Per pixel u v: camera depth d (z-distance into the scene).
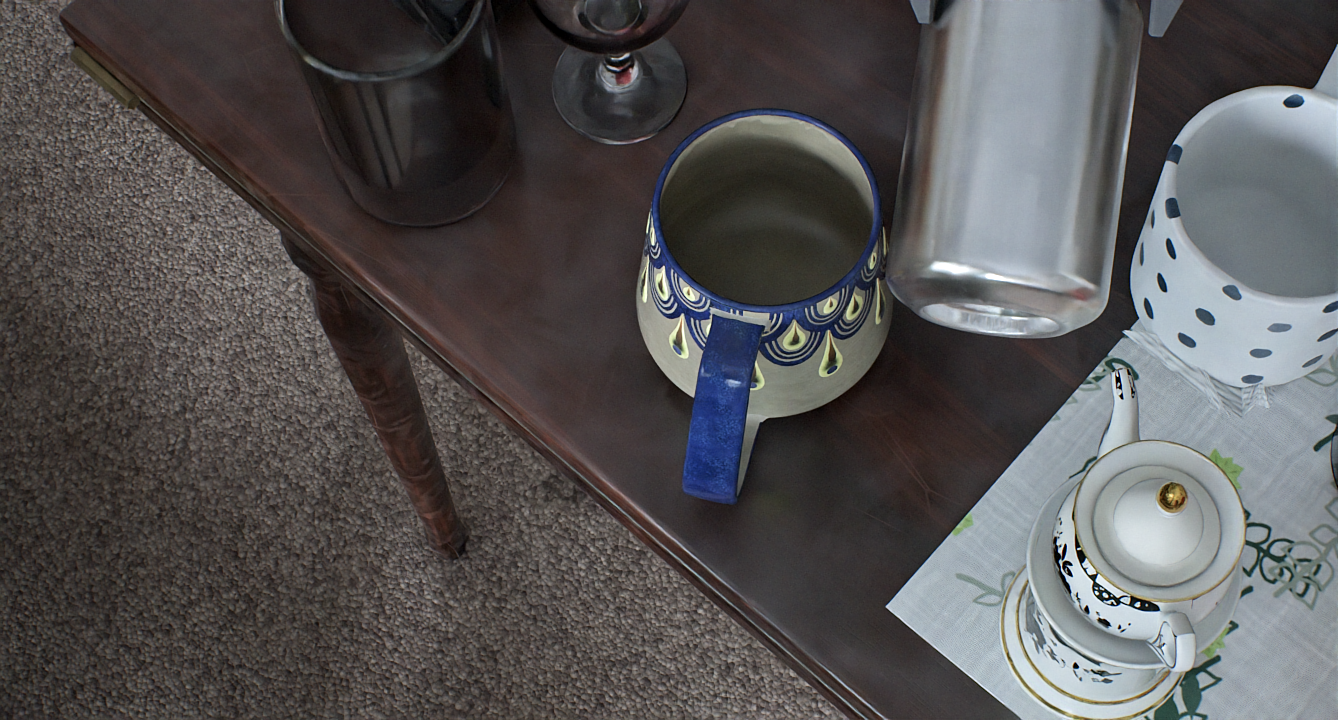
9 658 1.537
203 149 0.870
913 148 0.584
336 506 1.579
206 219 1.686
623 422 0.801
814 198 0.812
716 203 0.816
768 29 0.873
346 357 1.187
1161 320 0.786
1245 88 0.854
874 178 0.734
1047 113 0.563
